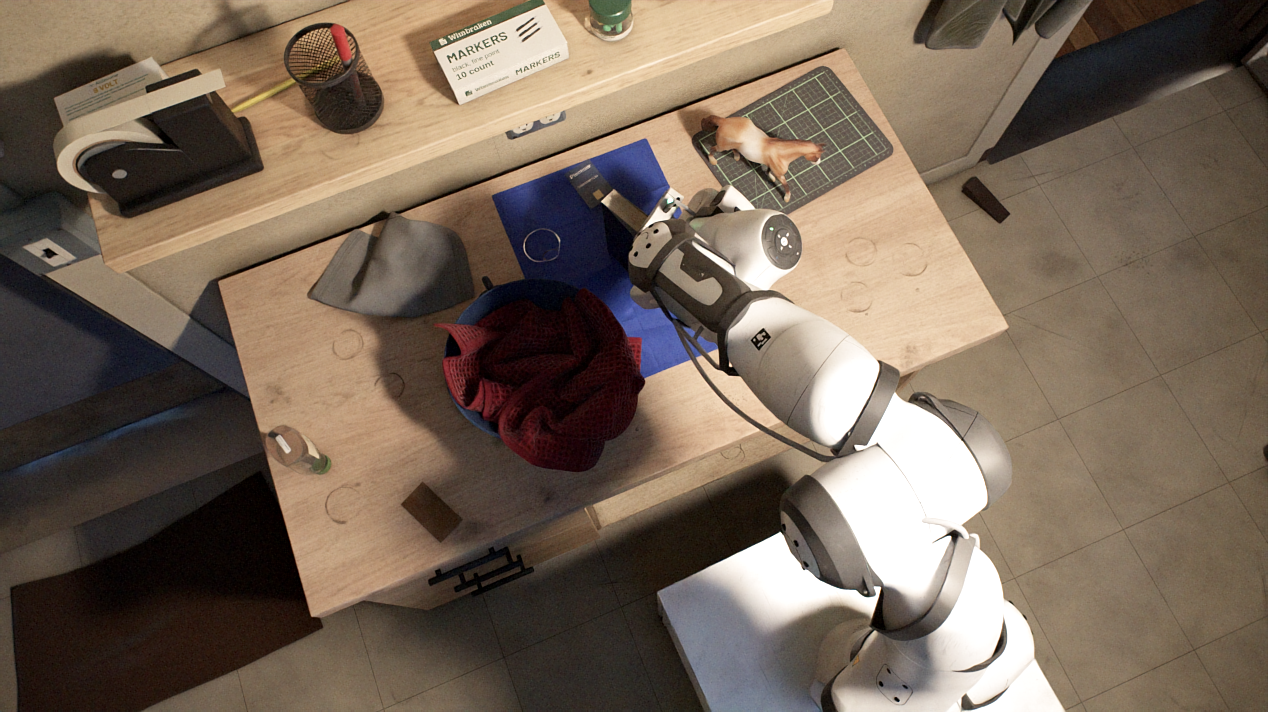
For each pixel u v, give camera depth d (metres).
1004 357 2.324
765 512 2.212
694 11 1.082
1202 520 2.177
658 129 1.583
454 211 1.542
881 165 1.548
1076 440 2.249
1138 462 2.227
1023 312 2.363
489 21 1.049
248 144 1.021
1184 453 2.231
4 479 2.264
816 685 1.313
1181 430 2.250
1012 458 2.239
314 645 2.140
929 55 1.826
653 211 1.230
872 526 0.759
